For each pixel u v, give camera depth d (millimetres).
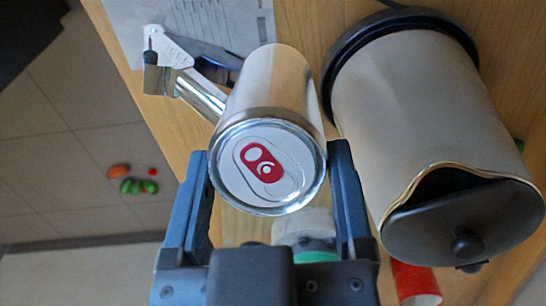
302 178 161
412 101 283
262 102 155
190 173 167
